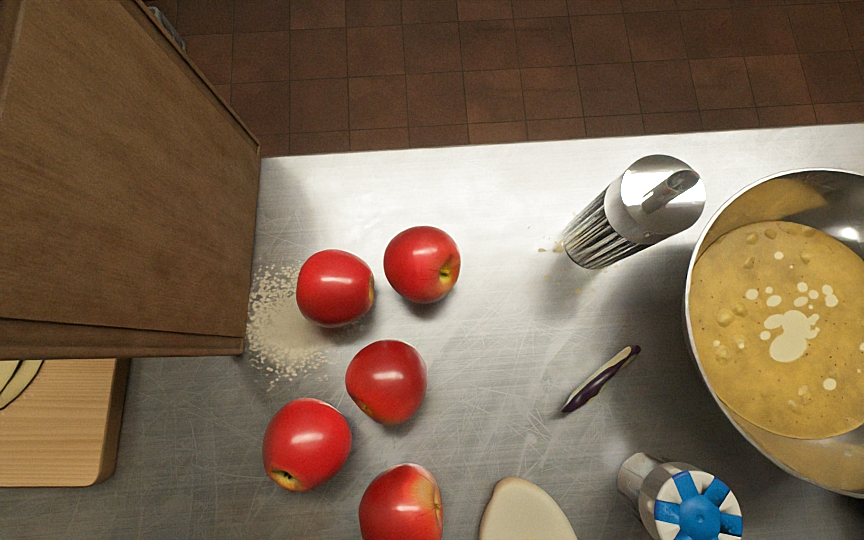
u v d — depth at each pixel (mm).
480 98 1486
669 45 1538
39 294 203
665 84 1505
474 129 1462
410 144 1448
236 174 409
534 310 440
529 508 380
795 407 376
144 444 409
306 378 423
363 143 1447
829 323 392
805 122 1482
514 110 1478
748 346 387
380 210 459
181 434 412
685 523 329
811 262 403
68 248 219
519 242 454
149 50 282
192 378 422
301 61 1507
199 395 419
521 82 1501
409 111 1473
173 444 410
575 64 1517
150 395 419
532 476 408
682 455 413
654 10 1567
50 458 387
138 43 272
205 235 352
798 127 485
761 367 383
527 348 432
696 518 329
